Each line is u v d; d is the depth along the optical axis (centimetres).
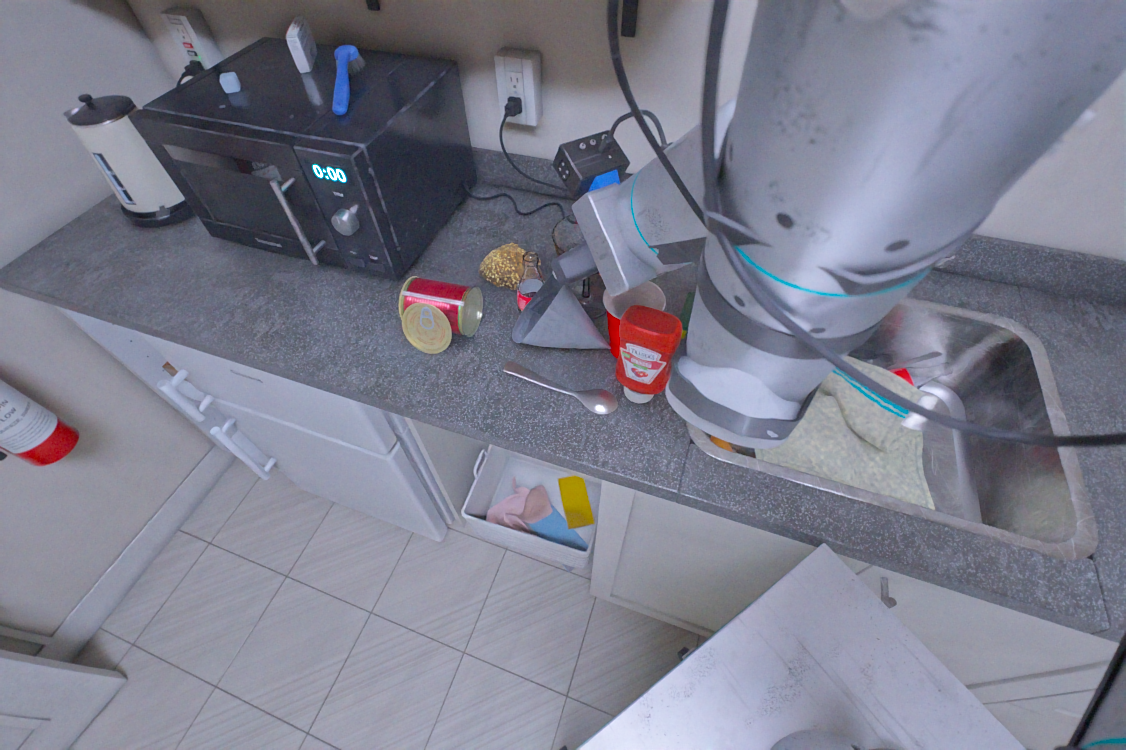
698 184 35.7
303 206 87.3
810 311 23.0
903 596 76.1
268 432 126.0
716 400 35.0
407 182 89.5
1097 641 65.1
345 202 82.8
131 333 129.6
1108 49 11.2
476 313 89.6
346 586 150.4
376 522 162.1
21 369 112.7
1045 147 14.5
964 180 14.9
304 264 101.1
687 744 50.8
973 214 16.9
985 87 12.0
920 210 16.1
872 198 16.0
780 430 35.3
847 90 13.6
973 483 87.0
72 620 137.3
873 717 51.7
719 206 21.6
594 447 74.3
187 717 131.7
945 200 15.7
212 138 81.9
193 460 161.5
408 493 124.3
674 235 40.7
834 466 85.3
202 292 97.0
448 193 103.9
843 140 14.8
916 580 69.4
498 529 141.4
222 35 111.7
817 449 86.6
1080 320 86.5
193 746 127.9
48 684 116.9
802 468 83.2
